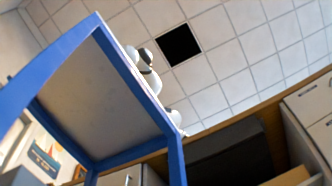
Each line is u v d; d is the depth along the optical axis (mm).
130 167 1014
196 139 951
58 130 693
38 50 3006
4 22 2407
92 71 608
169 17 3080
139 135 729
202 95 3748
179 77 3566
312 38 3246
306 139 661
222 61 3447
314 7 2958
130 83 595
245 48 3344
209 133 939
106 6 2953
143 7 2993
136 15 3047
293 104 796
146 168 986
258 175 941
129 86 599
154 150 722
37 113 636
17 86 201
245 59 3447
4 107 173
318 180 555
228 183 953
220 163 873
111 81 626
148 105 632
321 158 568
